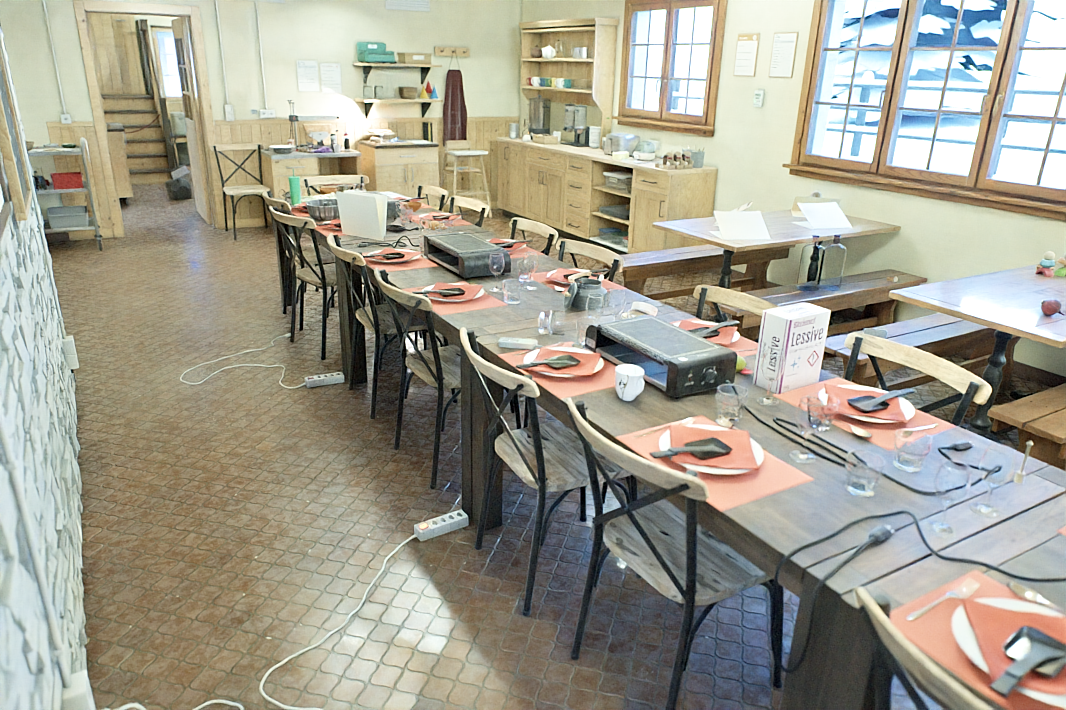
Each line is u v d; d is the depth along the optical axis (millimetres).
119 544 2789
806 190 5707
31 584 1510
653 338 2401
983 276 3816
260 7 7432
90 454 3409
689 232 4663
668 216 6363
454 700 2145
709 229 4765
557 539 2885
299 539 2847
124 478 3224
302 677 2211
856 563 1517
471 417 2828
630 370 2252
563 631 2417
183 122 10624
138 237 7470
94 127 7067
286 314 5343
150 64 10873
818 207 4982
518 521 2992
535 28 8366
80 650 2215
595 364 2428
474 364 2349
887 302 4929
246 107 7661
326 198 5148
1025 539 1610
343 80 8044
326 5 7723
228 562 2705
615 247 7082
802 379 2340
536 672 2251
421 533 2838
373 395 3779
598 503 2115
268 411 3867
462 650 2328
